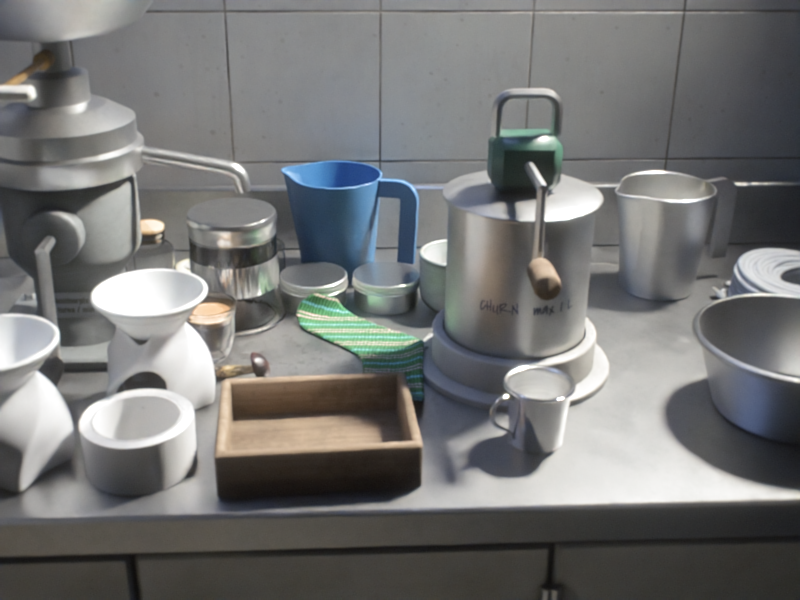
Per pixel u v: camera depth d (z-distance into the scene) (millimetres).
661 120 1372
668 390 1047
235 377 1066
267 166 1370
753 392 931
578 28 1316
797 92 1366
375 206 1265
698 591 913
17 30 920
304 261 1292
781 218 1417
